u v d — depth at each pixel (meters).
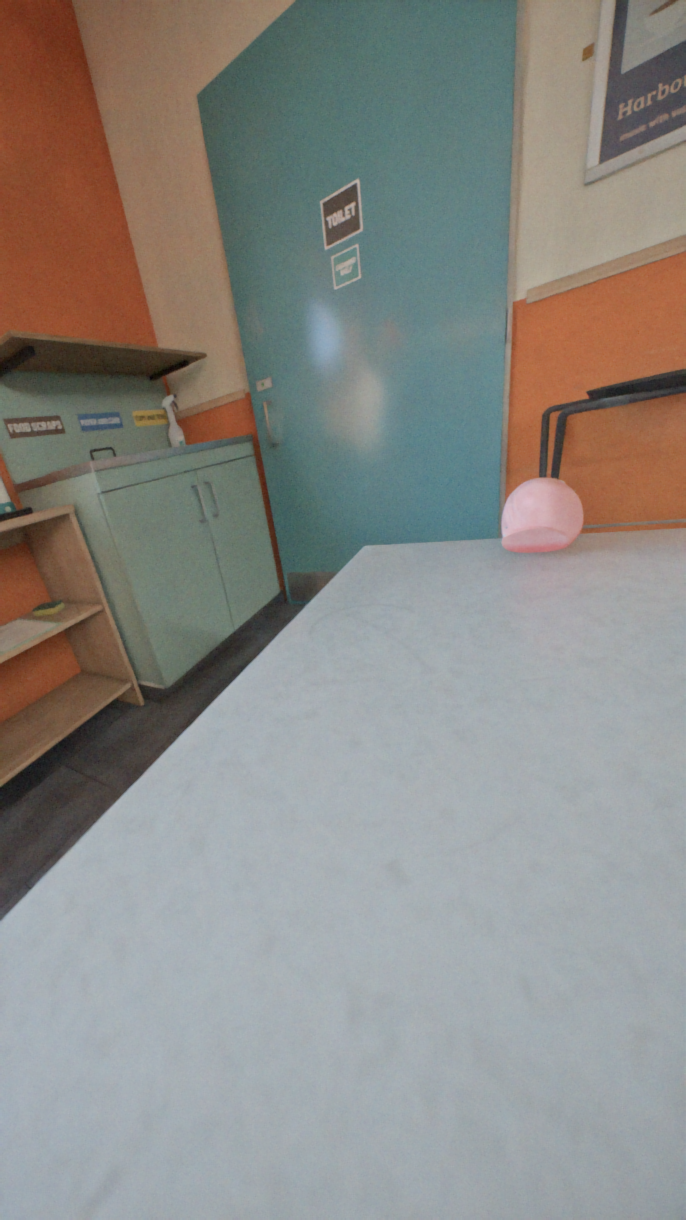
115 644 1.485
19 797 1.241
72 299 1.637
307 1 1.207
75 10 1.594
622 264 1.128
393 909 0.090
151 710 1.537
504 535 0.248
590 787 0.106
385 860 0.100
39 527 1.422
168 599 1.486
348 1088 0.067
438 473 1.557
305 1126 0.064
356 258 1.408
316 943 0.087
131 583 1.339
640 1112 0.058
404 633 0.202
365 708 0.155
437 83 1.139
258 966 0.085
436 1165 0.058
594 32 1.001
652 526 1.331
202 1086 0.071
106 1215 0.060
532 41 1.055
